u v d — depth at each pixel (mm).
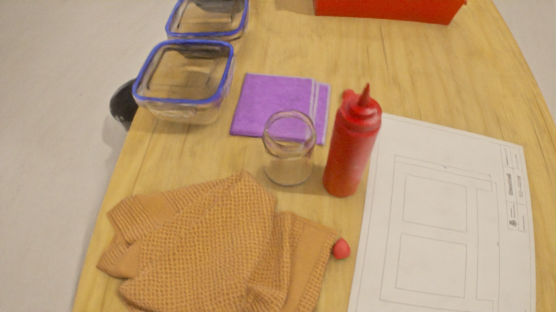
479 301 429
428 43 721
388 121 597
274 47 700
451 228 490
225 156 558
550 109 1957
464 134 585
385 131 585
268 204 491
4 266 1379
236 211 477
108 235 483
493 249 470
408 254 471
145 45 2207
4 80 2098
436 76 664
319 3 732
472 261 462
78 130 1825
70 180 1651
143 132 584
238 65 670
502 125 600
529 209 504
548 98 2014
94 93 1977
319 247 469
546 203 510
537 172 544
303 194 523
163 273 415
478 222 494
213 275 420
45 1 2689
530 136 588
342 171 457
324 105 610
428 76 663
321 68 667
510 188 526
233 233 459
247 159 555
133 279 422
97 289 439
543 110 628
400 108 615
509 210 504
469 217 499
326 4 734
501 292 433
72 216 1544
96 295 434
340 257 454
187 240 443
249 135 572
